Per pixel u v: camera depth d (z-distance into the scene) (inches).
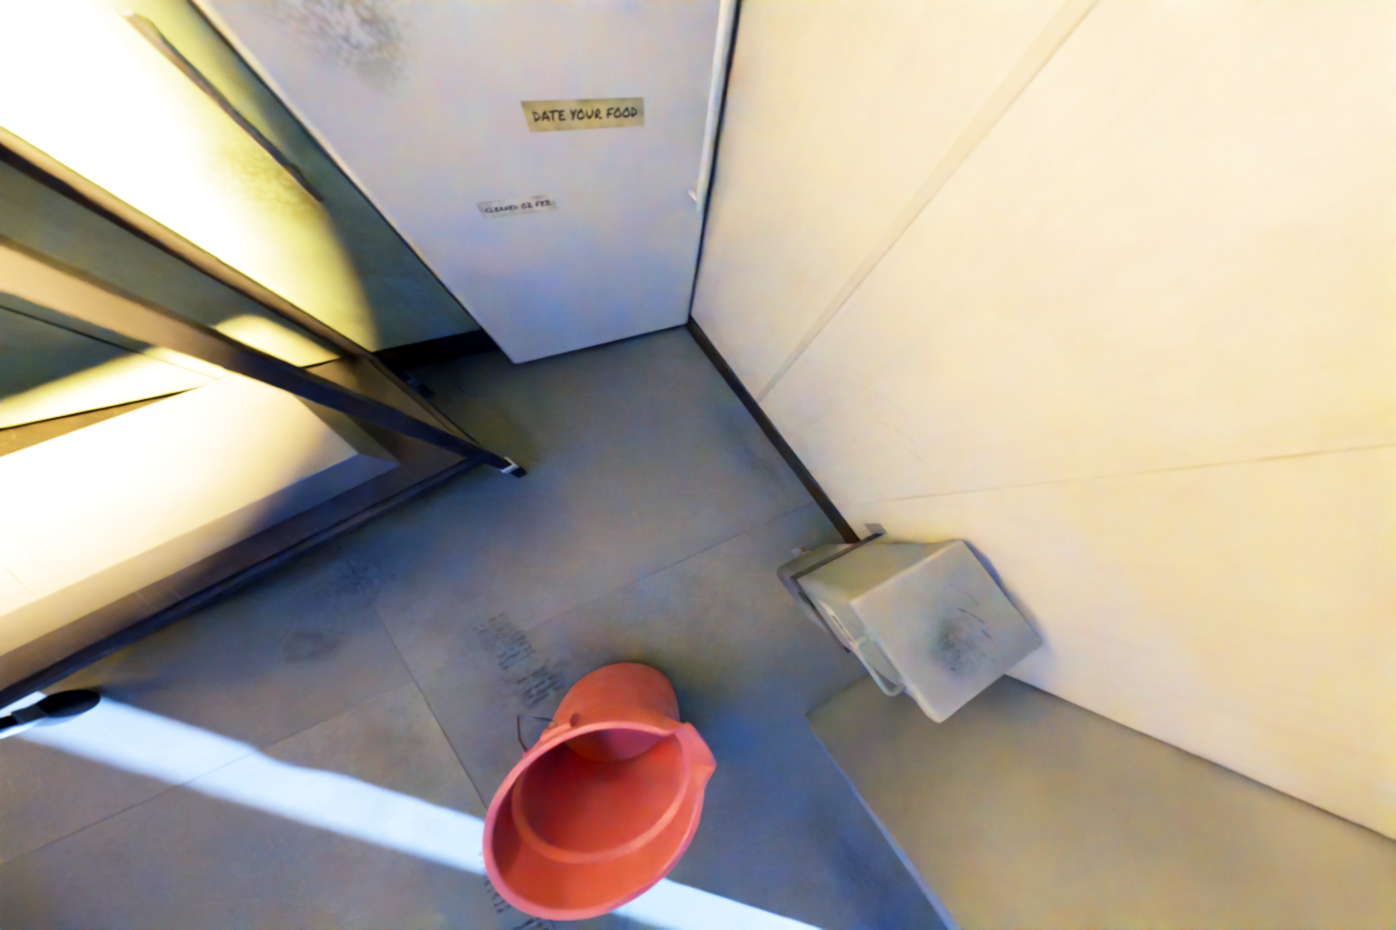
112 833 23.86
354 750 27.41
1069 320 13.30
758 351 33.26
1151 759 19.77
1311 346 9.47
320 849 25.62
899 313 18.96
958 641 21.10
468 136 17.13
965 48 11.58
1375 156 7.58
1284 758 15.70
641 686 28.20
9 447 27.00
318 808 26.16
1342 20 7.14
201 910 23.75
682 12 15.88
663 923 28.38
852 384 25.15
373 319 26.33
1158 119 9.44
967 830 19.95
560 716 25.52
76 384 22.42
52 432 27.20
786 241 22.68
